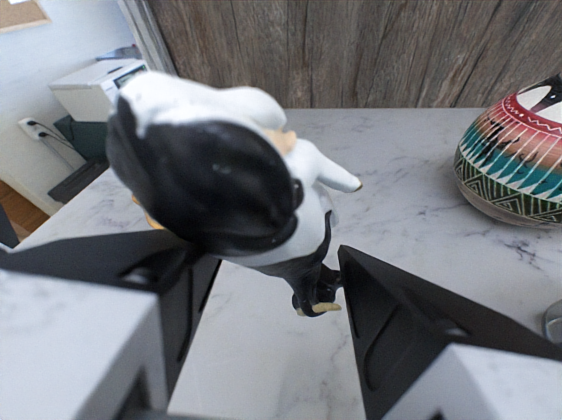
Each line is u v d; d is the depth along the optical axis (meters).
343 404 0.187
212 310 0.249
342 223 0.312
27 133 1.273
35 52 1.276
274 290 0.258
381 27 0.423
